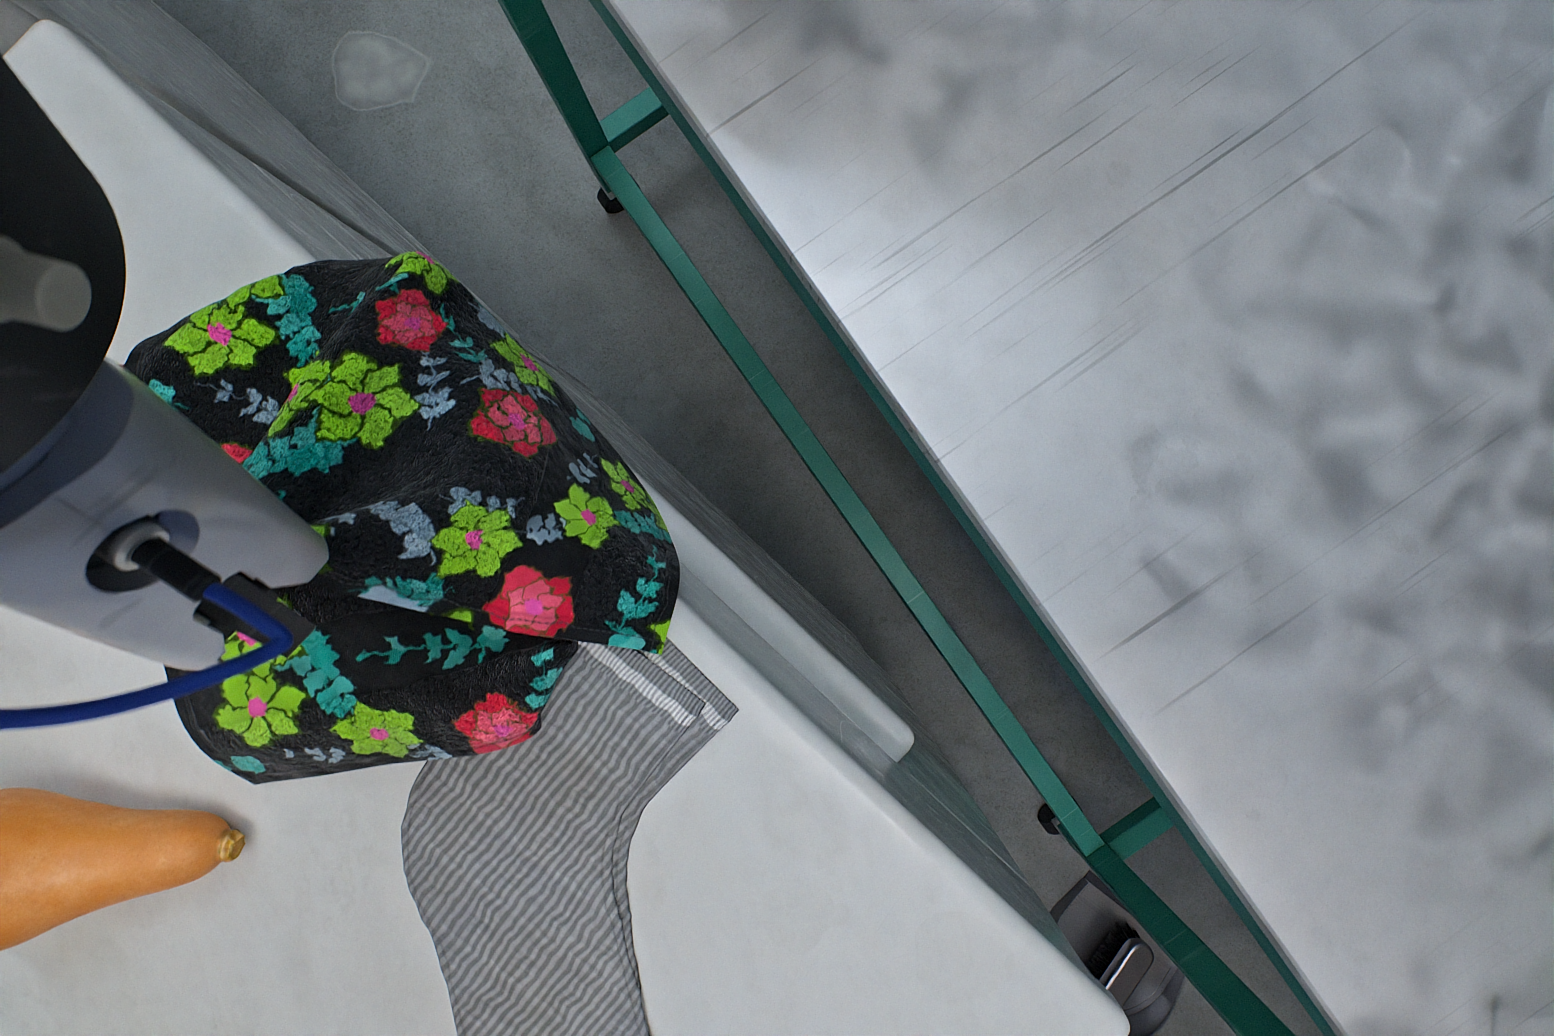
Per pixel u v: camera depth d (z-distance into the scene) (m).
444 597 0.312
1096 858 1.050
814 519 1.274
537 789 0.352
